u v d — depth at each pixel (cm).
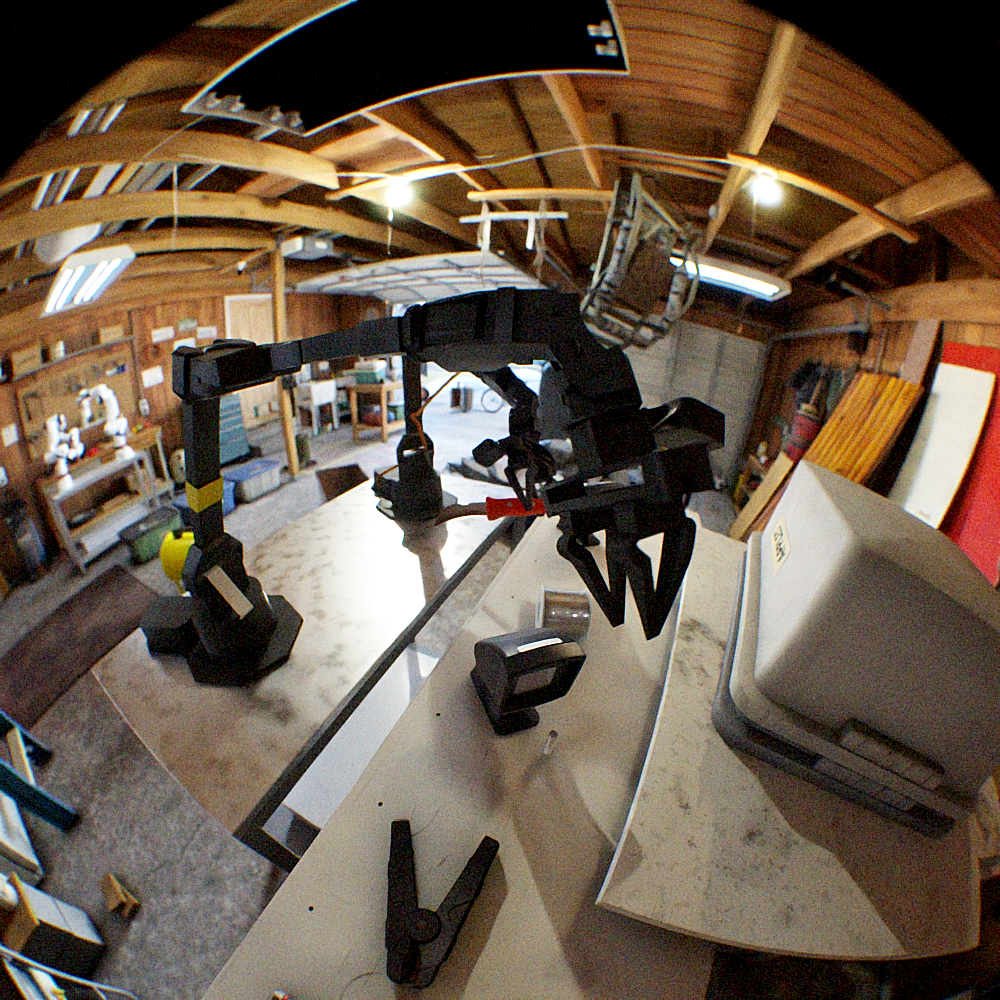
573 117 68.4
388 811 33.0
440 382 980.2
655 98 51.4
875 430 143.5
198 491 34.9
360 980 19.4
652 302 166.8
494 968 21.6
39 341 134.4
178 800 107.7
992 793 20.8
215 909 79.0
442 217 228.1
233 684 45.7
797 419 250.3
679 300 169.3
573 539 26.4
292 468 370.5
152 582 219.0
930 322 82.0
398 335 21.8
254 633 49.0
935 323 77.7
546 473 64.5
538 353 21.9
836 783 27.1
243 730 40.5
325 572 69.4
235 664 47.9
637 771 37.9
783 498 54.9
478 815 33.6
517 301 19.4
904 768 21.2
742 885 22.3
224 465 437.1
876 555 21.1
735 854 24.8
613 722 43.4
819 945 15.3
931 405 101.2
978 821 18.8
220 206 118.4
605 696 46.7
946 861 15.1
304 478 386.3
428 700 44.7
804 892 20.1
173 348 303.9
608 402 20.8
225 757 37.0
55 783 87.5
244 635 47.7
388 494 98.8
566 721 43.4
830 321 213.7
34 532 193.8
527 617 58.5
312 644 54.0
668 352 413.3
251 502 333.0
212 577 43.6
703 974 19.3
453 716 43.1
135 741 122.2
